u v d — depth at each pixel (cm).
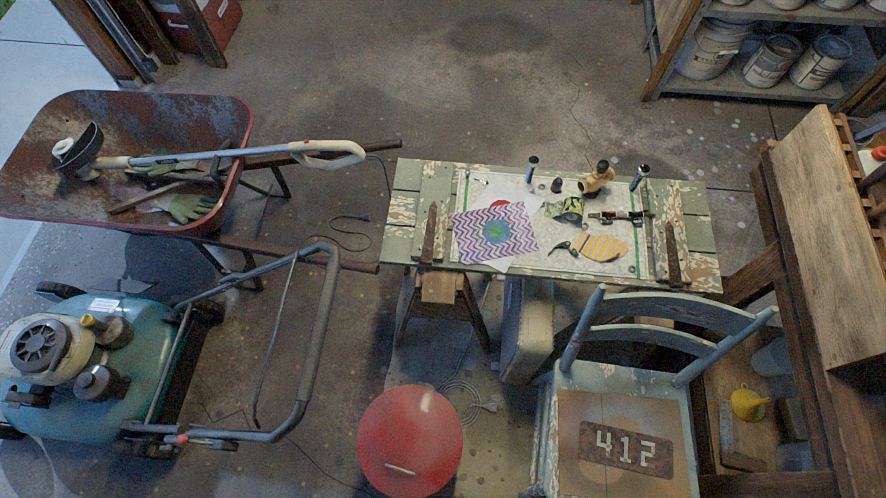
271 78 253.1
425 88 248.1
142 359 166.2
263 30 270.2
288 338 188.6
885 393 93.2
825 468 95.7
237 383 180.9
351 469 166.8
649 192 134.1
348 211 214.8
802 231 105.7
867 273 87.6
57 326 149.8
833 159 98.6
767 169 120.5
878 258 89.9
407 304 146.3
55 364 141.5
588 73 251.1
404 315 152.4
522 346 132.8
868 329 86.2
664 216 130.5
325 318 92.5
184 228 143.4
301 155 150.2
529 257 127.2
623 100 242.2
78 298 178.5
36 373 146.3
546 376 153.5
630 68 252.2
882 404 92.3
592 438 128.1
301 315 192.8
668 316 110.1
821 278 98.7
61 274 202.8
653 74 226.6
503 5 276.6
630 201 134.6
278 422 174.3
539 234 130.3
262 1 281.7
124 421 156.2
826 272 97.5
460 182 138.3
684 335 115.5
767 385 152.2
